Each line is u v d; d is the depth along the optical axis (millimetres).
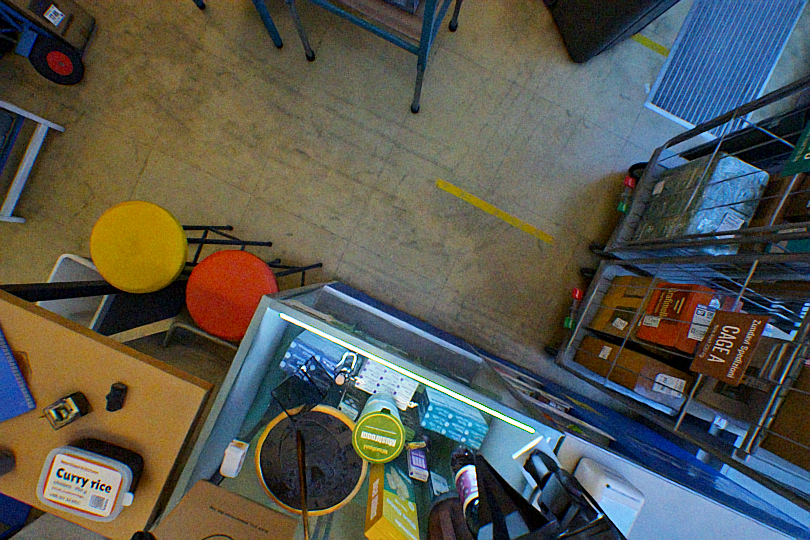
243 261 846
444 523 489
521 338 1506
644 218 1268
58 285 775
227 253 846
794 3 1470
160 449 579
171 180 1435
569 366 1321
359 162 1453
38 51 1224
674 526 611
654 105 1472
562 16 1380
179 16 1407
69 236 1433
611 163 1483
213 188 1441
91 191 1428
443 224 1474
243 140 1436
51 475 529
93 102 1413
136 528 584
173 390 575
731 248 1064
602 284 1243
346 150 1449
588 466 568
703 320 940
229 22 1414
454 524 510
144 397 575
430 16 896
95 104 1413
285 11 1418
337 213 1460
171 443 579
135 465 556
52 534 1312
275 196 1449
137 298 1142
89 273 1099
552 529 236
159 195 1436
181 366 1149
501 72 1453
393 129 1451
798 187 1047
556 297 1502
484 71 1451
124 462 546
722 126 1484
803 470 655
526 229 1484
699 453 1236
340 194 1457
